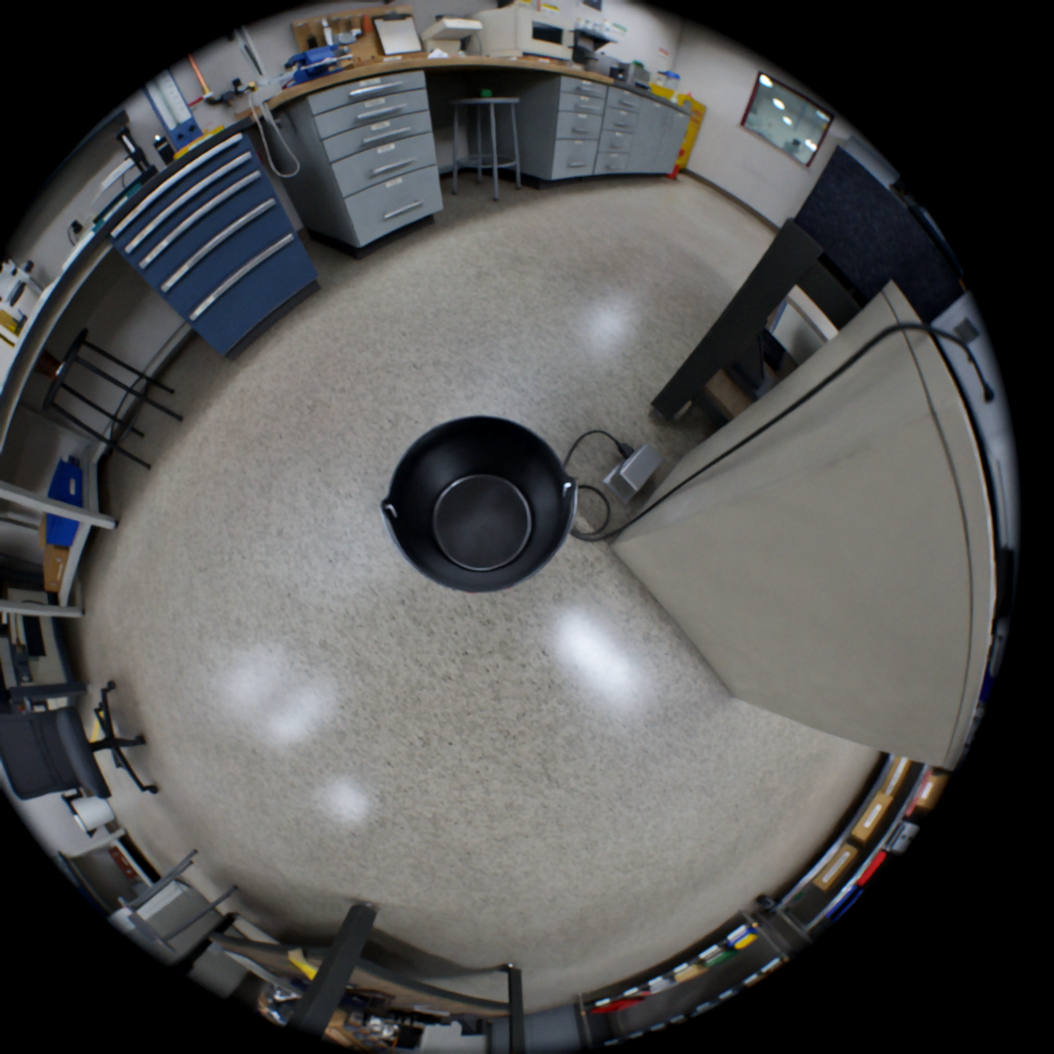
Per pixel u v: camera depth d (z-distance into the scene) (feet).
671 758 1.950
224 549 2.561
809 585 0.746
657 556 1.806
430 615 2.364
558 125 2.173
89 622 2.437
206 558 2.552
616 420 2.633
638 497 2.477
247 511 2.629
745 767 1.786
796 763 1.632
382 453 2.664
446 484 2.506
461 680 2.245
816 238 0.407
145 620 2.428
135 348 2.590
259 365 3.041
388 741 2.145
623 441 2.588
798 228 0.451
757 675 1.447
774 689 1.305
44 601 1.865
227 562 2.531
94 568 2.642
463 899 1.629
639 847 1.696
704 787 1.807
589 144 2.725
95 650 2.326
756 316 1.106
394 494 1.877
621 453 2.447
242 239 1.806
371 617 2.377
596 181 4.040
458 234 3.408
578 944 1.179
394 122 1.457
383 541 2.502
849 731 0.589
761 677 1.407
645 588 2.317
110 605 2.489
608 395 2.692
